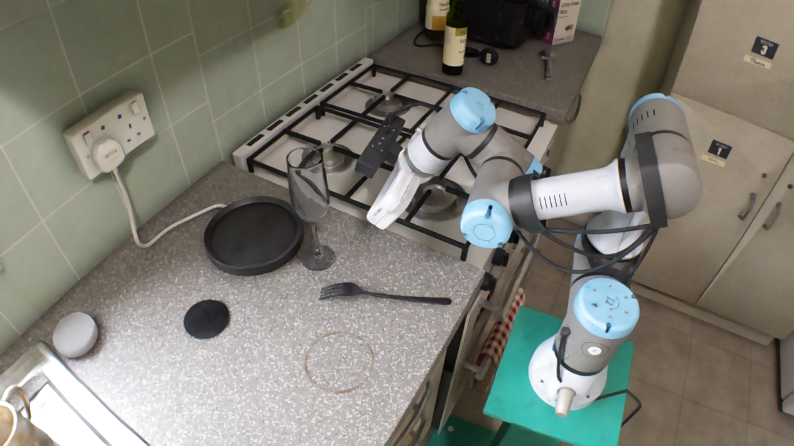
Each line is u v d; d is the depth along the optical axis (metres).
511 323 1.248
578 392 0.654
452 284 0.772
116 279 0.753
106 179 0.738
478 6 1.397
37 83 0.558
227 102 0.947
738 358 1.629
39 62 0.549
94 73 0.643
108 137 0.663
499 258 0.930
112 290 0.735
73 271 0.728
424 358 0.672
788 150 1.159
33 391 0.582
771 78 1.076
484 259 0.866
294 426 0.590
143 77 0.734
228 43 0.883
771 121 1.144
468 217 0.548
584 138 1.916
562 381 0.657
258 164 0.995
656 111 0.509
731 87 1.161
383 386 0.638
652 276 1.723
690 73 1.209
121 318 0.696
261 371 0.647
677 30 1.446
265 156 1.073
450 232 0.914
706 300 1.646
